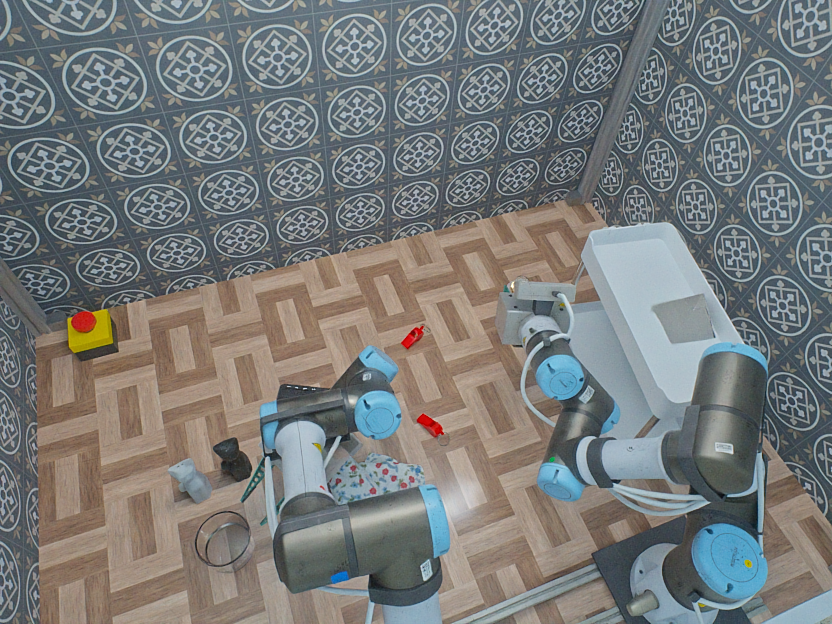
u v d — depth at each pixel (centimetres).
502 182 134.7
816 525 104.5
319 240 127.9
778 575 99.2
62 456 103.1
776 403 109.0
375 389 80.1
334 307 124.9
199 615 90.4
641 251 108.1
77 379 111.7
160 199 105.2
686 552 81.3
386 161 117.2
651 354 95.2
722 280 113.5
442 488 104.0
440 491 103.6
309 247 128.5
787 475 109.5
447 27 99.1
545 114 122.9
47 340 116.1
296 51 92.9
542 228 142.0
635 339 93.0
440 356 119.5
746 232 105.3
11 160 90.3
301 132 104.8
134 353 115.6
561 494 81.3
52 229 102.2
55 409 108.0
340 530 60.4
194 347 117.2
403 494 63.8
